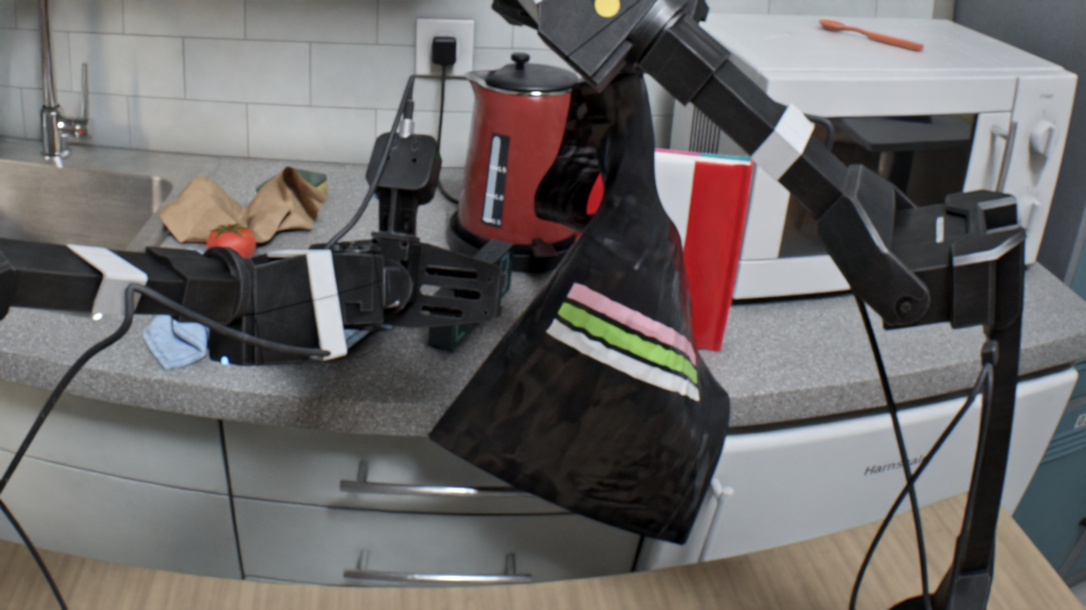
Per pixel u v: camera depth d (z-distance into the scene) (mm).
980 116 801
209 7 1289
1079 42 868
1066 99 790
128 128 1331
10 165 1232
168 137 1329
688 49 426
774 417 695
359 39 1285
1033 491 901
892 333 760
